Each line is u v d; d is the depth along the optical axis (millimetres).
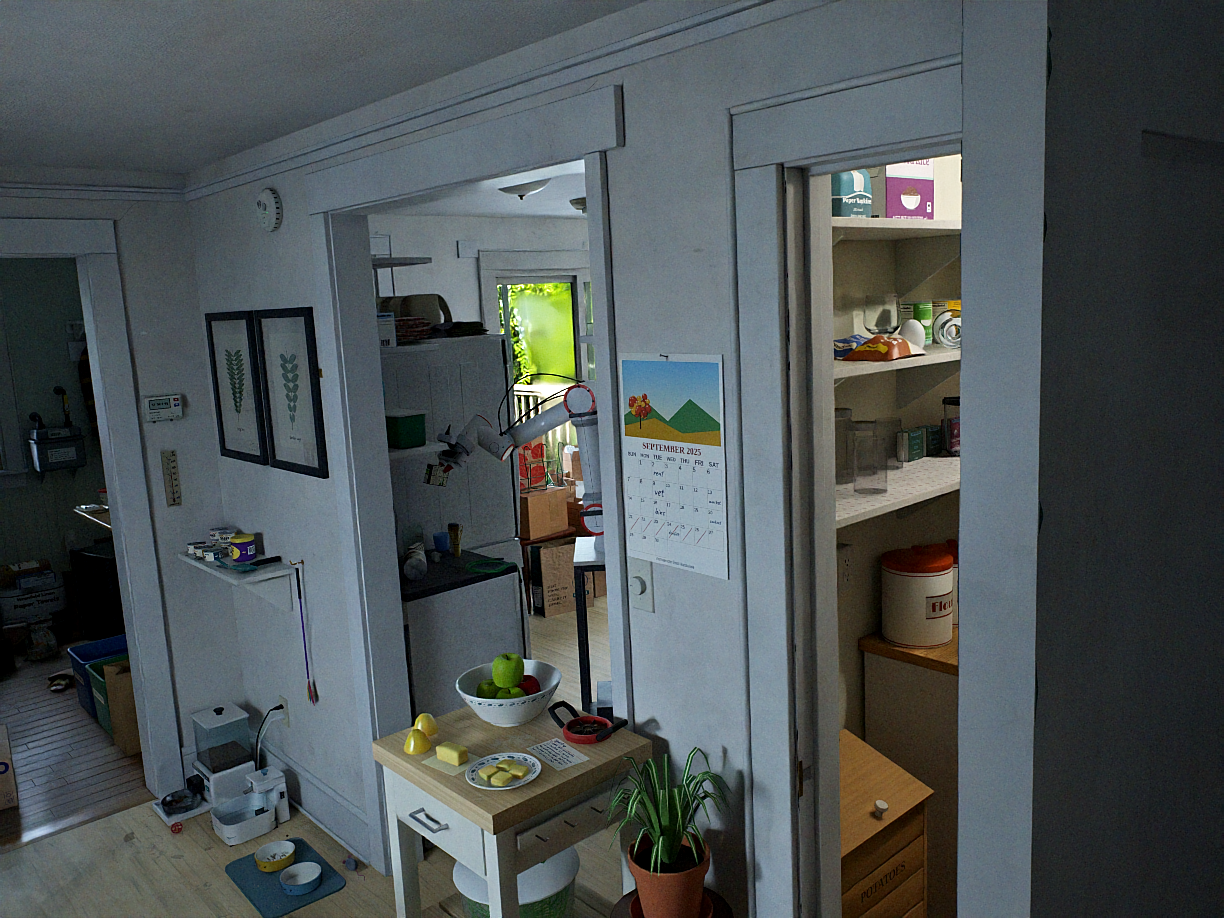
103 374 3491
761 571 1774
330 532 3141
